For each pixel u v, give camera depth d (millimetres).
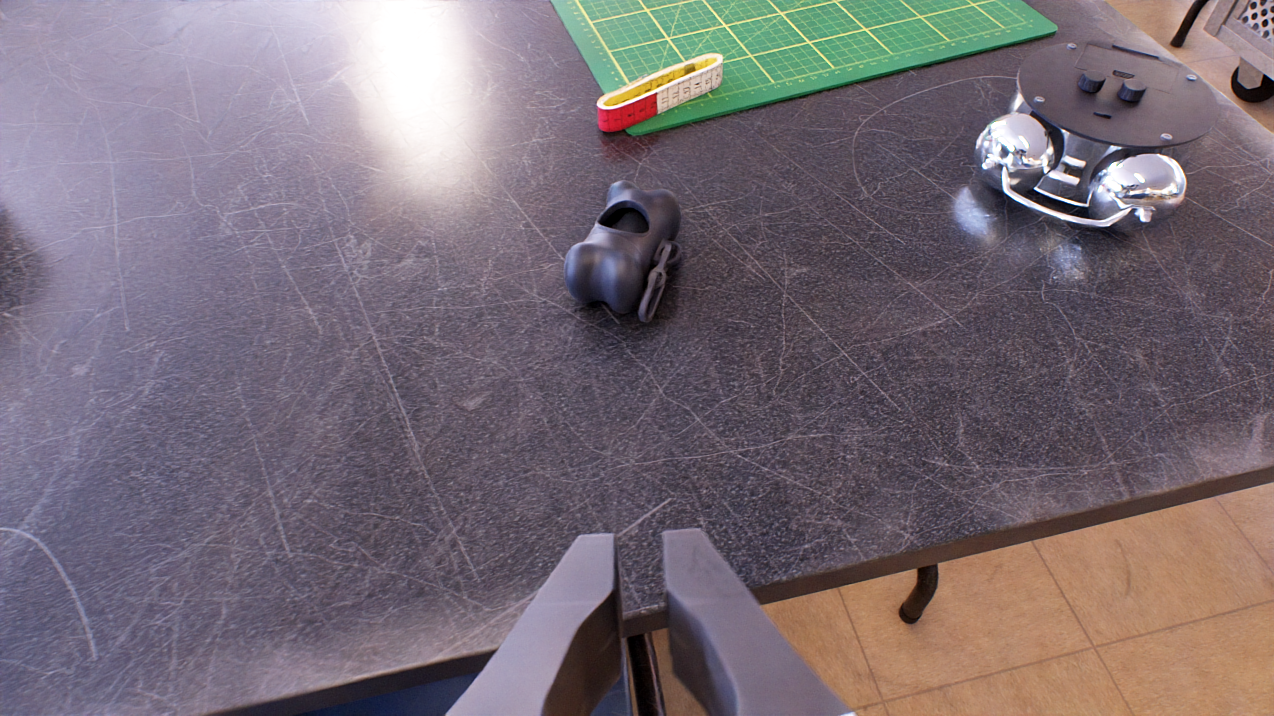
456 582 335
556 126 546
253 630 326
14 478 379
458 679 593
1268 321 406
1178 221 457
